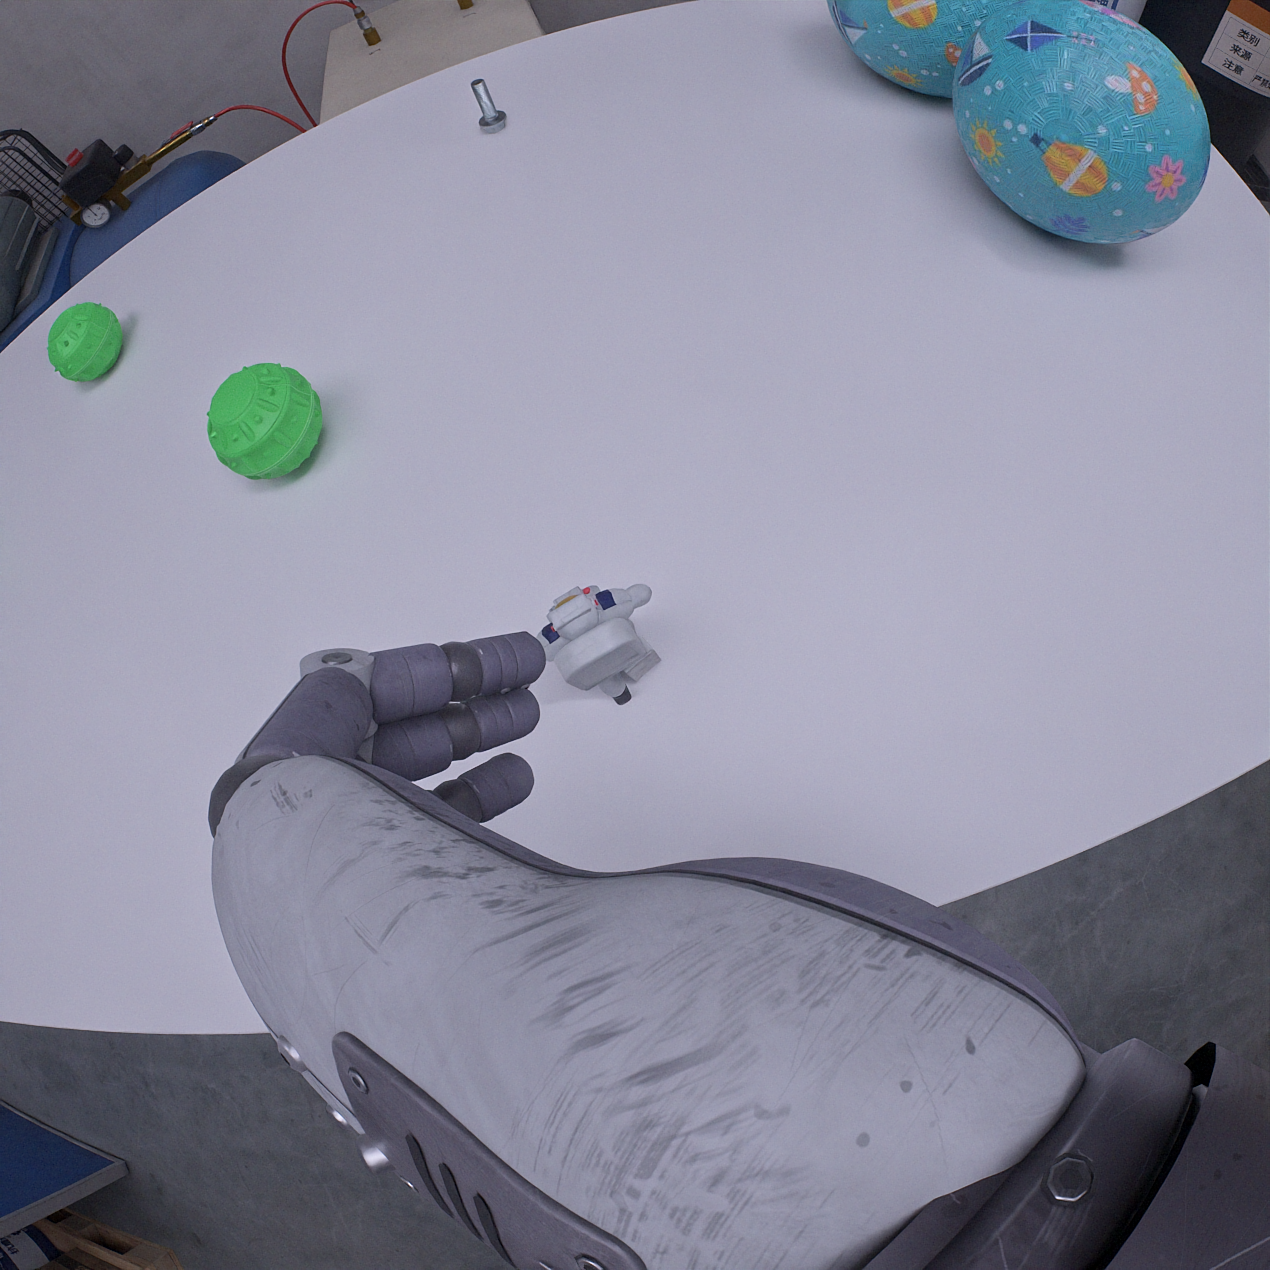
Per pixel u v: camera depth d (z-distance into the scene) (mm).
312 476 392
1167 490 306
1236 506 296
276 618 381
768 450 347
